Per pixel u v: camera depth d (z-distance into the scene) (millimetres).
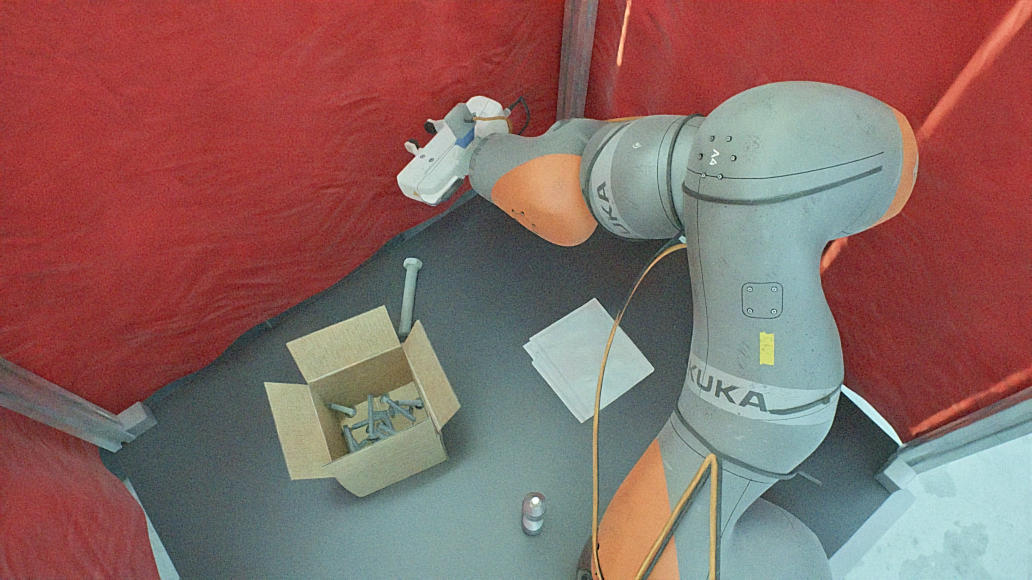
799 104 484
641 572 599
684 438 602
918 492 1788
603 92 1221
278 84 827
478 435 1100
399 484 1064
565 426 1107
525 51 1113
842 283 995
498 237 1279
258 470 1075
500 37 1034
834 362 554
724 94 974
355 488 993
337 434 1053
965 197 755
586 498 1053
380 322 966
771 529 620
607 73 1175
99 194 784
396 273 1243
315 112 904
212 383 1144
